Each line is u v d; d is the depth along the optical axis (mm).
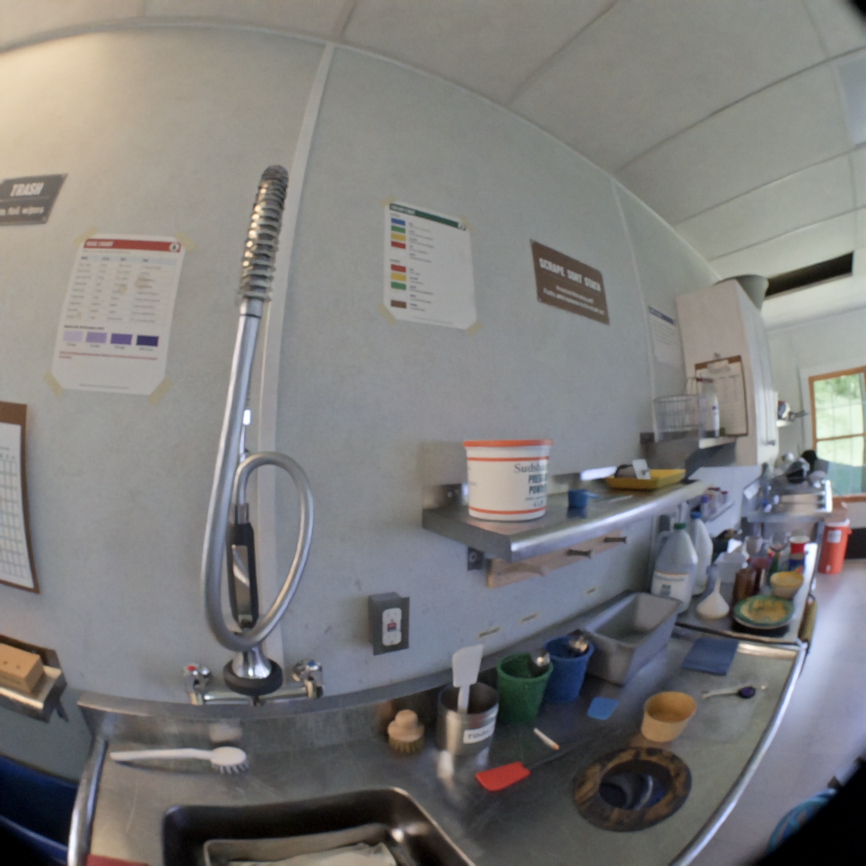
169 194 530
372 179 719
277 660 502
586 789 274
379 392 661
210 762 341
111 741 282
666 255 1378
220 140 580
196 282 543
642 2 432
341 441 619
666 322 1234
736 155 862
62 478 403
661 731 339
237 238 581
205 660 452
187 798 234
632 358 1059
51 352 416
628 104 843
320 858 220
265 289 255
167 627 438
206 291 549
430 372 712
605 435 937
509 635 716
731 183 1031
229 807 250
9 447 344
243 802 267
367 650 577
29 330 396
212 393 537
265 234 248
